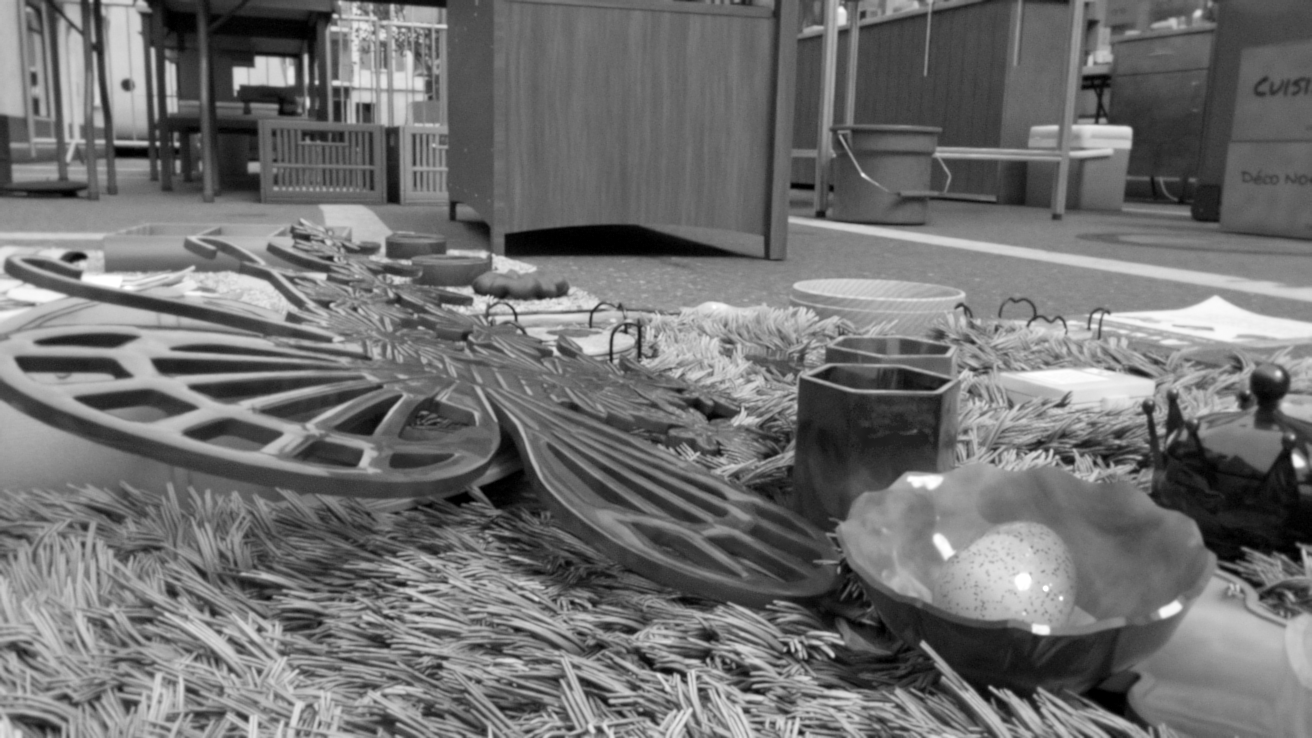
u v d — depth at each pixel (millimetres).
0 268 1257
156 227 1498
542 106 1653
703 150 1729
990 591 288
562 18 1637
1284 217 2847
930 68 5300
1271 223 2885
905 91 5515
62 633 295
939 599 299
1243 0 3510
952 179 5161
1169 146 5623
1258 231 2924
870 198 2904
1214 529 396
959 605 291
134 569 333
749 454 476
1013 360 741
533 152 1662
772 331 850
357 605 320
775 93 1729
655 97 1694
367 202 3229
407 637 289
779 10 1705
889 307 930
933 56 5273
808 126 6522
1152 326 1128
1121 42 5932
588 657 312
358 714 250
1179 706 284
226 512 365
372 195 3230
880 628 353
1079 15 3402
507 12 1615
